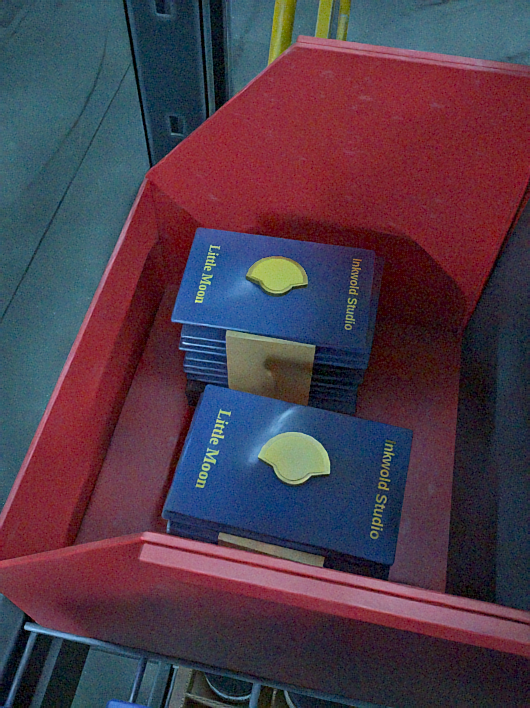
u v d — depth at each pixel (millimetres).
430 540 348
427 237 356
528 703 241
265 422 279
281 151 329
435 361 404
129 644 318
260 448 273
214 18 418
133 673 1482
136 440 376
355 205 348
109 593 234
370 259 325
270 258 322
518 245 322
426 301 398
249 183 350
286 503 261
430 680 243
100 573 212
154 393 391
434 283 383
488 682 226
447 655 207
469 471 332
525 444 256
